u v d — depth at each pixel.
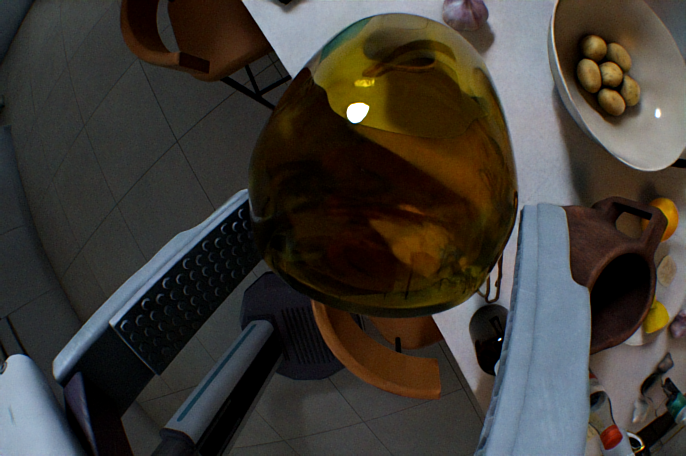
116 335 0.067
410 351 1.516
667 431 0.590
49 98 1.444
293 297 1.235
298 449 1.868
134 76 1.326
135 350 0.069
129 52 1.289
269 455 1.946
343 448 1.799
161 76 1.310
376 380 0.595
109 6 1.208
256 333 1.166
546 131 0.354
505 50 0.333
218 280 0.095
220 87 1.292
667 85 0.248
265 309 1.272
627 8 0.221
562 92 0.272
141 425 1.932
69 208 1.642
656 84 0.265
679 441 1.485
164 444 0.626
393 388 0.595
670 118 0.258
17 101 1.507
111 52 1.299
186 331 0.084
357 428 1.723
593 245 0.244
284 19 0.361
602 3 0.242
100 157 1.491
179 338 0.082
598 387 0.371
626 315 0.249
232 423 0.854
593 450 0.489
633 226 0.361
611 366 0.427
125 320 0.067
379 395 1.622
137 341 0.069
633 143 0.301
